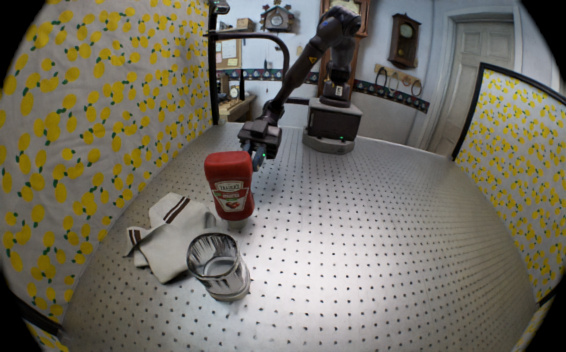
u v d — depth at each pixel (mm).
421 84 1208
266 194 447
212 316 202
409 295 224
